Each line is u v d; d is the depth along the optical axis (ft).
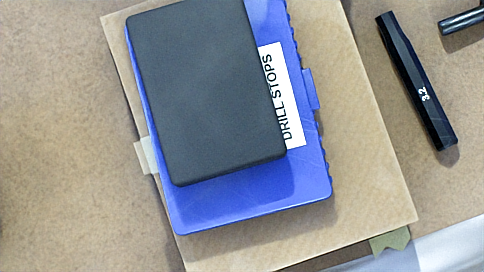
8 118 2.839
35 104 2.840
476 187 2.801
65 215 2.818
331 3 2.617
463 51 2.826
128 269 2.805
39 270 2.809
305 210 2.582
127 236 2.811
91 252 2.810
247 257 2.578
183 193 2.531
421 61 2.826
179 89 2.462
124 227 2.812
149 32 2.473
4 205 2.823
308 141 2.534
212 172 2.449
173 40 2.471
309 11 2.616
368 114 2.596
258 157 2.448
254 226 2.583
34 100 2.840
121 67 2.616
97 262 2.808
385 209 2.579
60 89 2.841
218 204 2.528
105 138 2.830
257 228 2.583
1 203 2.823
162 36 2.472
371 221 2.578
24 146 2.833
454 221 2.796
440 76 2.823
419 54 2.828
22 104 2.840
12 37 2.853
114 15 2.625
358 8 2.839
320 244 2.577
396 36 2.788
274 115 2.455
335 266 2.794
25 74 2.846
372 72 2.827
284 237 2.580
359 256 2.795
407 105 2.819
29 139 2.834
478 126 2.812
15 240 2.816
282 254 2.577
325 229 2.579
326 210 2.582
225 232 2.584
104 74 2.841
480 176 2.802
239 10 2.472
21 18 2.856
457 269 2.787
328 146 2.592
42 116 2.837
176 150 2.453
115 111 2.834
